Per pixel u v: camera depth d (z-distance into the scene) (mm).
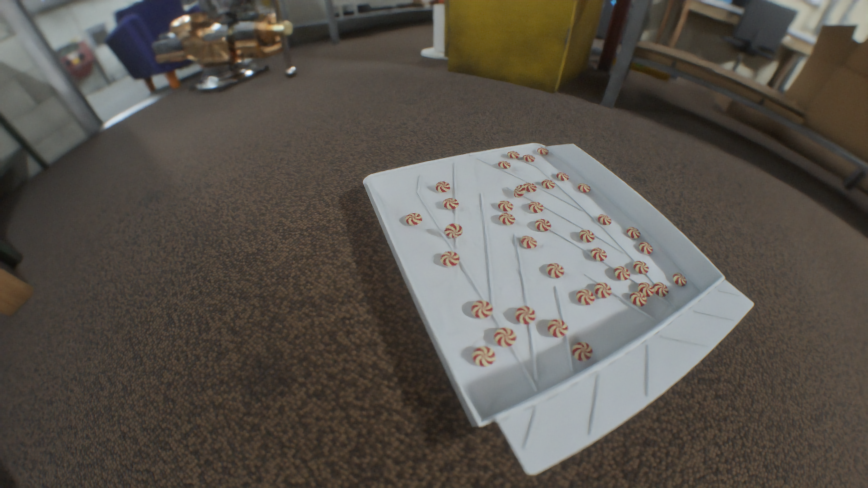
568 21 611
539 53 741
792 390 206
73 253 410
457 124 641
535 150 559
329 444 232
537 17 650
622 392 202
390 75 956
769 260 354
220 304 336
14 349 246
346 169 525
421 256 382
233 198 487
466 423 247
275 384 271
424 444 234
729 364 251
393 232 411
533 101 760
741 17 1139
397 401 263
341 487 204
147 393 246
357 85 888
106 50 4031
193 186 529
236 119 775
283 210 455
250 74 1141
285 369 283
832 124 367
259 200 477
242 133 689
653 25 2061
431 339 304
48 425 185
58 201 582
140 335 298
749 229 409
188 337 302
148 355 280
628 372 215
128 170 637
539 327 310
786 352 242
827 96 340
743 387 227
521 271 359
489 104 732
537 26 673
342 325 320
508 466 216
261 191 495
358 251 392
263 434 234
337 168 529
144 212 483
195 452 210
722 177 531
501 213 432
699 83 552
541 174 501
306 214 446
